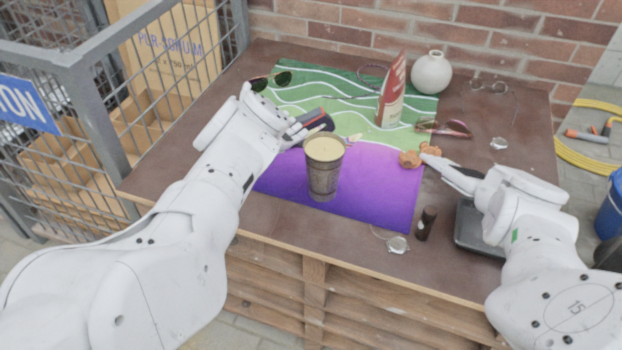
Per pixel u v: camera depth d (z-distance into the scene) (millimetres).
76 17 1651
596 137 1877
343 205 839
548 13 1046
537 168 922
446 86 1099
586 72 1111
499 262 747
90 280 285
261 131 540
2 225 1543
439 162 803
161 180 890
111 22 1482
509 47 1137
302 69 1215
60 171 1228
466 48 1182
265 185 878
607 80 2207
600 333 263
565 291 317
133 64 1544
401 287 858
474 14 1110
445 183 887
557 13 1039
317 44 1345
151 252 306
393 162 931
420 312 819
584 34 1050
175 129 1015
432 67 1060
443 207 839
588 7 1006
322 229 798
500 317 346
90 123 816
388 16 1198
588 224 1558
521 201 546
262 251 920
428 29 1183
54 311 268
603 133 1903
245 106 597
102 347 265
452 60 1221
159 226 395
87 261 304
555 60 1118
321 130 950
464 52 1192
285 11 1304
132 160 1409
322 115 902
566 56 1101
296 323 1159
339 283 864
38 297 286
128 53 1521
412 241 779
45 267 311
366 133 1003
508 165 928
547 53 1113
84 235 1318
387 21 1209
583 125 1989
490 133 1009
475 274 729
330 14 1257
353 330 1028
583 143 1894
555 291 325
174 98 1455
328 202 845
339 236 786
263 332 1258
